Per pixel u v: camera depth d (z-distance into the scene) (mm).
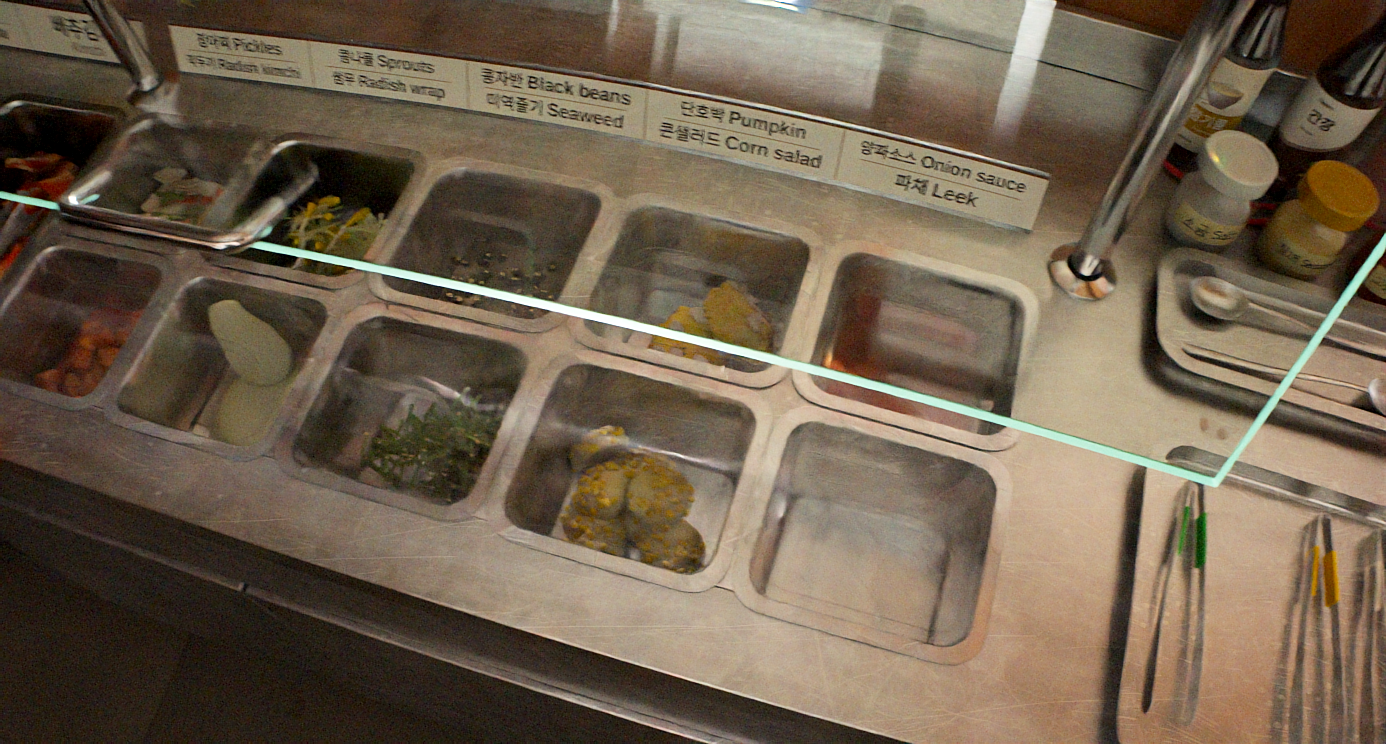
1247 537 610
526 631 591
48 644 1477
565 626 591
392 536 616
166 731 1419
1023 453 638
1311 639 581
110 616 1497
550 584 602
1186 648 580
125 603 1304
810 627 588
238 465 639
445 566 608
